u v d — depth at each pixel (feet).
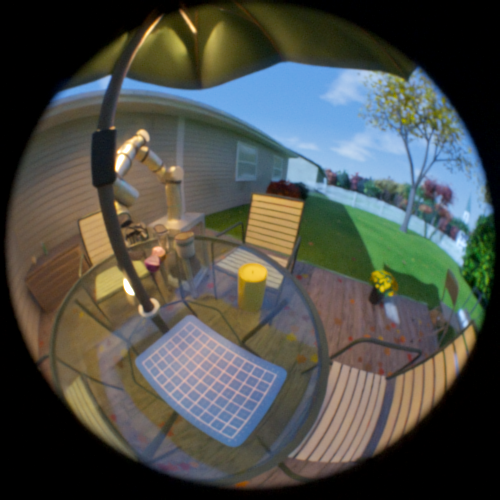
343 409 0.635
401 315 2.861
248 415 0.419
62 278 1.871
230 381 0.646
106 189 0.526
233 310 3.777
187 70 1.435
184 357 0.754
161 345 0.790
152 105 3.550
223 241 2.501
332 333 3.005
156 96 3.087
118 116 2.818
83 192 3.109
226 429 0.308
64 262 2.002
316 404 0.443
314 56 0.750
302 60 1.010
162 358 0.694
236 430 0.308
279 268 1.875
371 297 3.752
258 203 4.024
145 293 1.006
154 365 0.620
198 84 2.297
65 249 2.039
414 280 4.364
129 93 1.909
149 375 0.531
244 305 1.198
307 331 3.166
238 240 7.708
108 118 0.296
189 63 1.205
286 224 3.779
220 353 0.838
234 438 0.247
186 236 2.001
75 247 2.478
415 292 3.638
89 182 3.243
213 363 0.757
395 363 1.460
